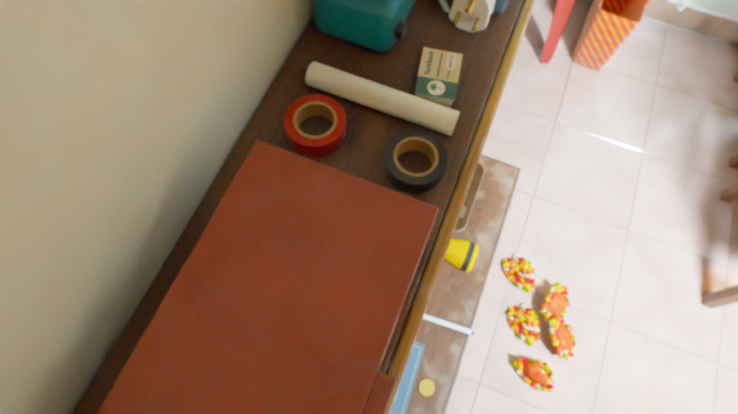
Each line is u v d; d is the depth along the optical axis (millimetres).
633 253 1543
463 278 855
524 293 1480
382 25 432
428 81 441
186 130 347
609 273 1514
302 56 467
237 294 313
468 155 428
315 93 450
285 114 419
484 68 468
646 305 1476
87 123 254
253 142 427
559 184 1636
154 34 279
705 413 1355
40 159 234
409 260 325
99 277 312
